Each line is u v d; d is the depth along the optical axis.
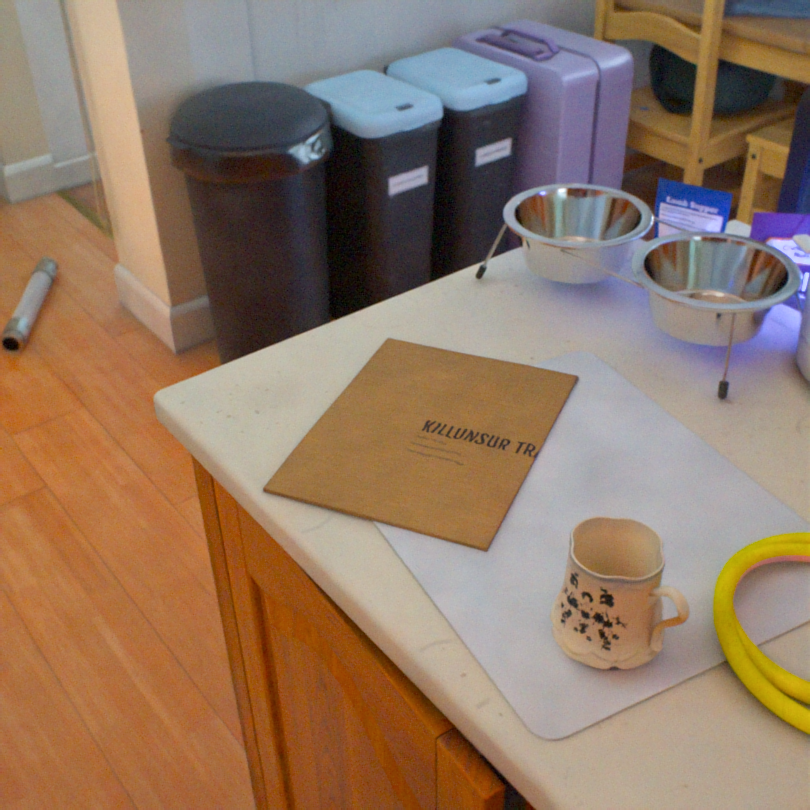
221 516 1.108
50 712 1.884
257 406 1.055
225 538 1.125
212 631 2.029
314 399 1.062
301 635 1.010
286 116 2.320
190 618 2.058
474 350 1.126
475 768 0.754
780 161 2.769
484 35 2.839
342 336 1.159
